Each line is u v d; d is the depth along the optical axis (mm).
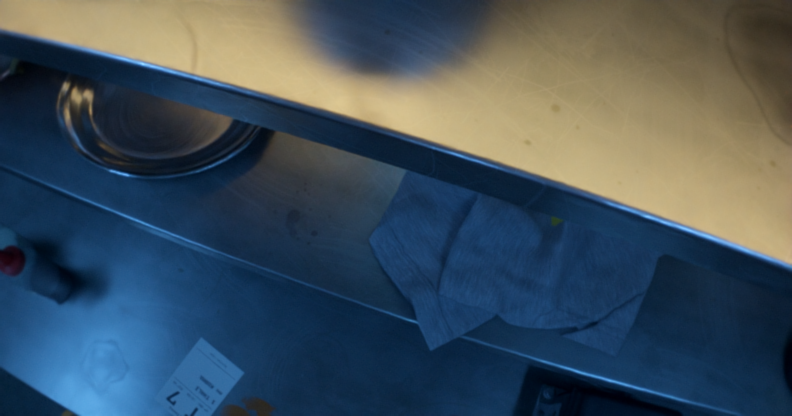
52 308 805
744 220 198
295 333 794
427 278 530
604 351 498
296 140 587
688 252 211
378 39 224
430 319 523
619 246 536
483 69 219
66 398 759
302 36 225
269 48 224
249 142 566
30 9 238
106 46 227
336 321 799
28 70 629
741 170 205
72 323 797
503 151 208
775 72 221
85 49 228
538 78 218
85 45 228
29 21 235
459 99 215
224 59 222
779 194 201
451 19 227
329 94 216
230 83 219
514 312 523
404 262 542
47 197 866
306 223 558
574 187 203
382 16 228
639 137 209
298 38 225
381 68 220
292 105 216
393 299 533
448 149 209
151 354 784
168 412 756
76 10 235
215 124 594
